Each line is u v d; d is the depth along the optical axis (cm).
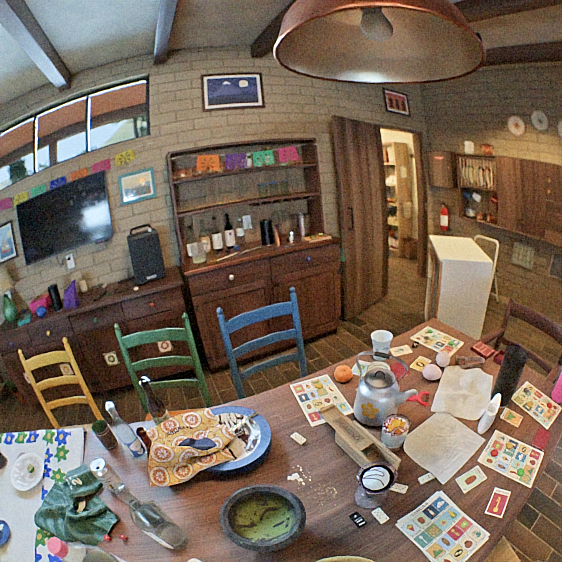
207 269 203.7
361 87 258.2
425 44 36.6
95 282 212.0
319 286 250.1
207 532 48.7
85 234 190.5
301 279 241.3
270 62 213.0
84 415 178.4
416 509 48.1
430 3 16.6
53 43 81.2
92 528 40.2
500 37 105.5
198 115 207.6
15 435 62.1
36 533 30.2
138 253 193.3
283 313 142.1
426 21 30.0
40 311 158.3
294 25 25.2
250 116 226.4
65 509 41.8
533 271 225.7
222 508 48.2
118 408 192.4
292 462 71.8
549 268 197.4
